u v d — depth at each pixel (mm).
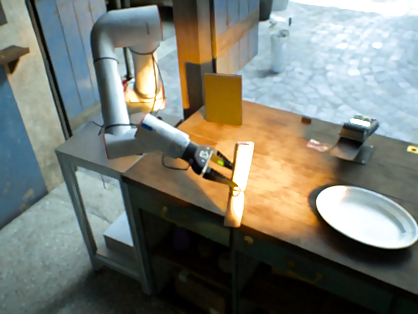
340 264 1186
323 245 1238
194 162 1211
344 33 4750
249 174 1511
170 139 1205
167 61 4400
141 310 2090
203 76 1846
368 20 5011
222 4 1813
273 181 1474
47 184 2800
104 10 2819
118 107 1320
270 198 1407
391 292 1138
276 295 1641
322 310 1524
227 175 1513
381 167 1504
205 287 1829
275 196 1414
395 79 3834
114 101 1321
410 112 3385
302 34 4794
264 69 4133
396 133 3167
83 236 2129
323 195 1354
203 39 1763
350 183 1446
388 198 1378
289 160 1563
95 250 2201
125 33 1391
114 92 1331
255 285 1682
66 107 2758
